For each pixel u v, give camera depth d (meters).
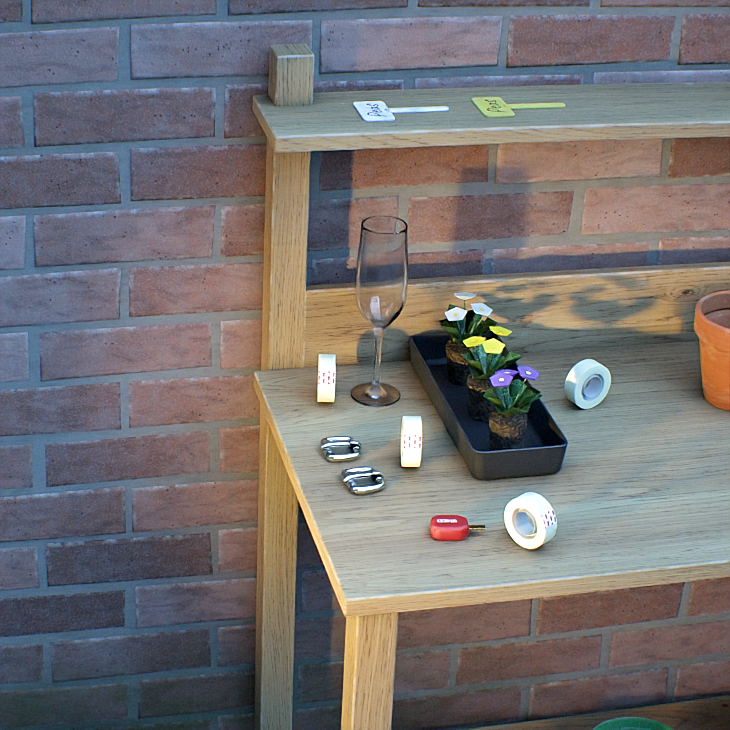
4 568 2.450
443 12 2.247
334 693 2.662
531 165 2.360
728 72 2.363
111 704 2.587
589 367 2.250
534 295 2.367
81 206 2.254
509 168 2.355
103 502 2.438
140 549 2.483
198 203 2.287
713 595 2.741
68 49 2.161
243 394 2.416
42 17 2.136
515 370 2.280
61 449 2.393
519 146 2.345
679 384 2.340
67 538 2.454
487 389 2.203
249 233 2.317
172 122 2.230
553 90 2.275
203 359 2.381
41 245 2.261
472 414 2.231
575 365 2.259
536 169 2.364
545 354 2.397
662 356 2.406
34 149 2.208
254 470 2.469
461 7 2.249
